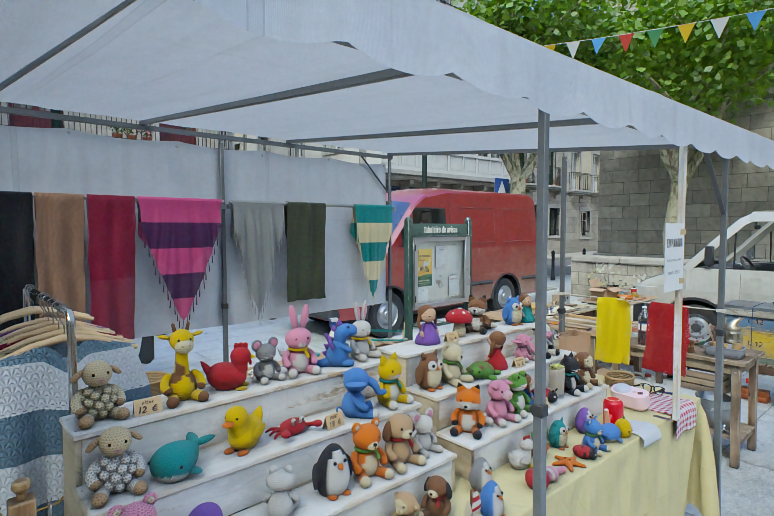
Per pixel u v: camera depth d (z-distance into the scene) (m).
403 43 0.855
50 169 2.843
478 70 0.977
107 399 1.366
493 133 2.674
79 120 2.893
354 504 1.430
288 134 3.343
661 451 2.345
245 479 1.398
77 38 0.686
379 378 1.844
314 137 3.509
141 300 3.183
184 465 1.284
